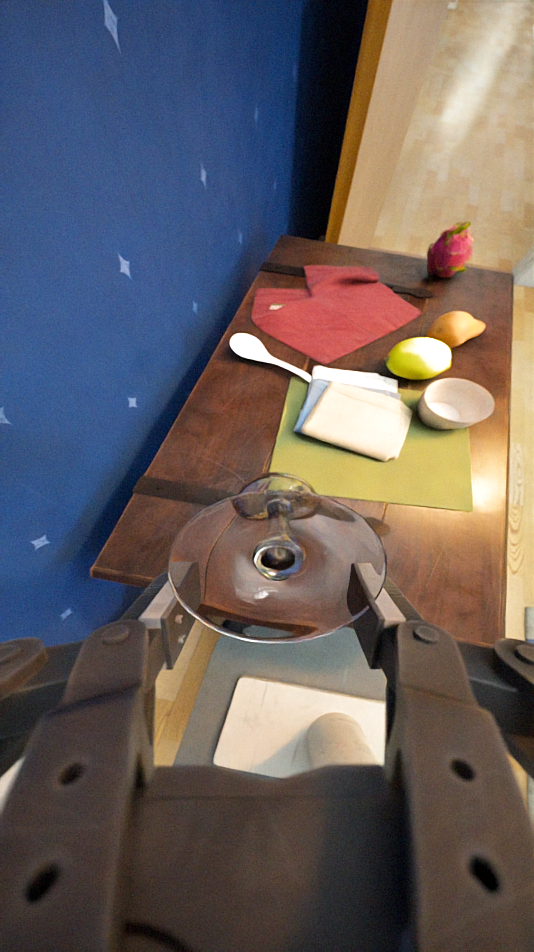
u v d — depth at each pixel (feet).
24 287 0.732
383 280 1.852
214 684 1.542
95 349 1.010
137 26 0.787
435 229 4.944
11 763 0.172
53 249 0.768
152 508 1.213
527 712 0.179
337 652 1.628
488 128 6.575
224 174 1.411
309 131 2.368
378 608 0.245
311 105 2.220
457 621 1.108
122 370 1.175
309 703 1.505
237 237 1.761
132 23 0.772
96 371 1.046
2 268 0.674
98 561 1.123
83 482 1.172
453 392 1.421
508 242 4.911
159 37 0.858
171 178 1.088
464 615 1.118
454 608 1.125
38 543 1.051
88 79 0.716
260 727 1.457
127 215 0.955
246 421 1.398
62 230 0.774
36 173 0.677
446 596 1.141
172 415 1.712
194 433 1.359
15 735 0.179
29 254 0.718
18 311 0.737
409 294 1.813
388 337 1.662
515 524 2.996
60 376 0.913
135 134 0.887
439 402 1.473
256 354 1.546
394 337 1.665
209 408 1.416
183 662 2.387
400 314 1.729
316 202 3.396
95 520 1.331
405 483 1.308
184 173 1.145
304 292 1.757
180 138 1.065
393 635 0.226
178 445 1.331
